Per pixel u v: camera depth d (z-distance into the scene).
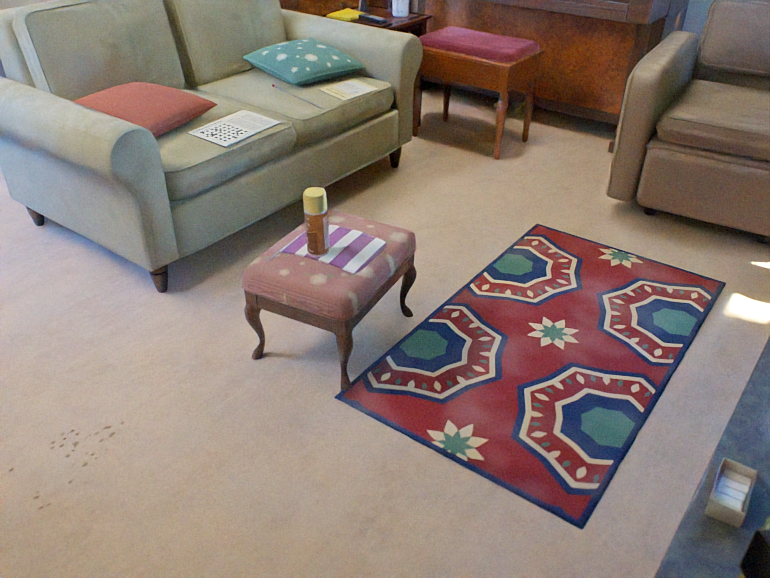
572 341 2.182
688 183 2.647
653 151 2.673
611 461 1.766
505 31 3.802
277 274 1.906
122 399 1.946
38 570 1.495
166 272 2.354
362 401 1.941
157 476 1.716
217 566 1.509
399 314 2.304
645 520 1.623
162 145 2.357
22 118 2.223
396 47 2.962
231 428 1.857
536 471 1.735
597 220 2.882
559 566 1.518
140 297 2.370
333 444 1.813
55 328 2.218
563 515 1.624
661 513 1.640
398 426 1.861
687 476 1.736
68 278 2.465
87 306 2.322
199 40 2.880
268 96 2.804
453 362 2.088
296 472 1.732
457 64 3.295
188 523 1.601
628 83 2.624
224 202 2.413
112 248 2.356
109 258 2.583
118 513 1.622
